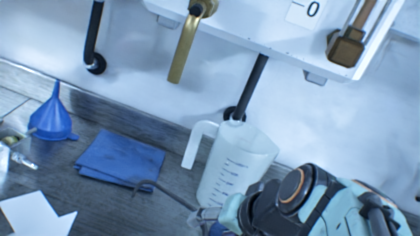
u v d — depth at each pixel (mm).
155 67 830
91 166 750
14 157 674
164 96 856
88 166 747
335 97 794
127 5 782
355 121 809
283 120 835
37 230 592
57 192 674
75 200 672
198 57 805
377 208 186
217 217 418
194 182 827
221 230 692
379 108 789
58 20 820
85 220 641
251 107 834
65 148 783
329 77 481
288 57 474
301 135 843
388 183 859
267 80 802
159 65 826
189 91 841
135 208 703
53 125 780
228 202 396
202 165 892
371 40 448
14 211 608
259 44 471
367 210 188
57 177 705
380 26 440
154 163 825
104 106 874
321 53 464
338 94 790
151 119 869
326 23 448
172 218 712
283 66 784
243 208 366
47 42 846
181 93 846
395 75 755
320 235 223
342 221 195
